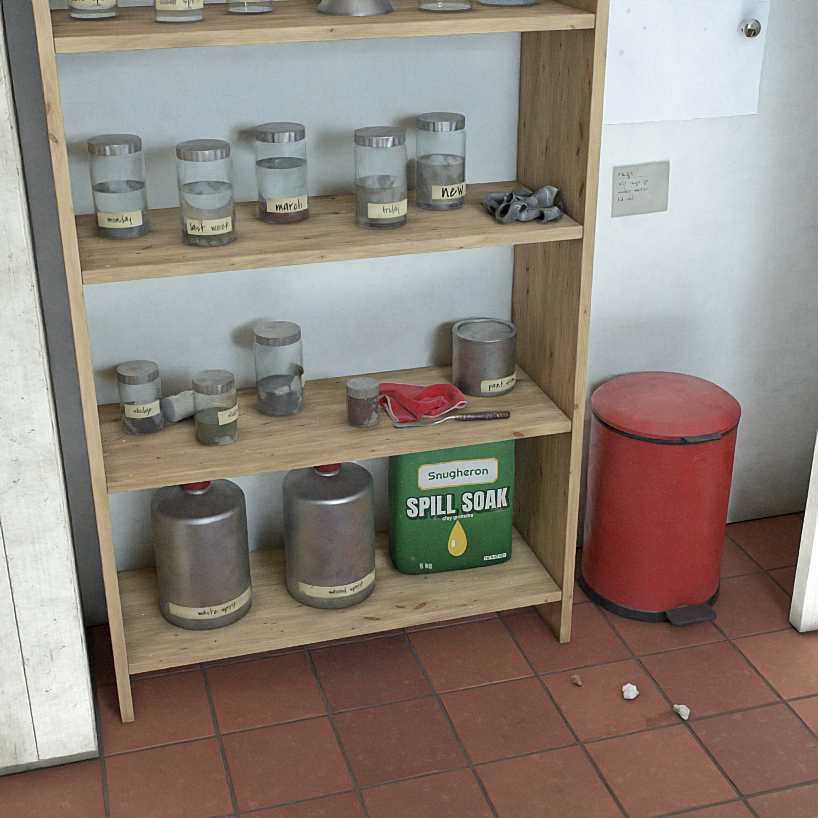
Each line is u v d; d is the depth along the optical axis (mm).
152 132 2131
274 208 2079
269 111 2173
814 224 2587
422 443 2161
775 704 2262
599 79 1976
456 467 2348
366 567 2330
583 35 1987
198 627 2261
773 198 2533
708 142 2440
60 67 2048
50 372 2122
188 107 2131
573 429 2233
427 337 2441
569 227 2073
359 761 2124
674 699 2272
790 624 2486
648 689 2300
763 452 2794
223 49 2109
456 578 2421
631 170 2414
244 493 2465
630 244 2483
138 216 2011
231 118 2159
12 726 2026
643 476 2368
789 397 2751
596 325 2538
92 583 2451
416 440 2159
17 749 2047
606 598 2523
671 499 2374
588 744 2162
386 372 2430
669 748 2152
